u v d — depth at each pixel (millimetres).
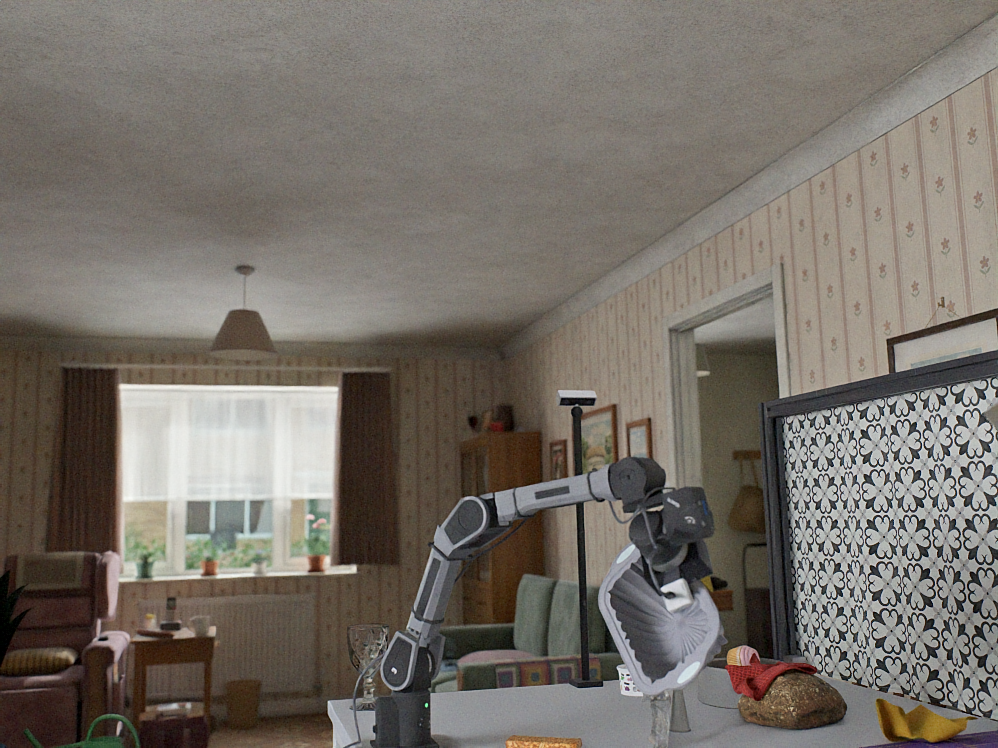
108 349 6196
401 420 6628
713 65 2591
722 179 3481
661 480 1416
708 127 3007
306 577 6314
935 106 2670
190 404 6314
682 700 1687
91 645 4760
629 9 2293
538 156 3217
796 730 1669
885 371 2857
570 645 4497
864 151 2970
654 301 4439
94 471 6016
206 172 3294
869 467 2075
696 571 1408
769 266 3487
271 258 4388
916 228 2737
